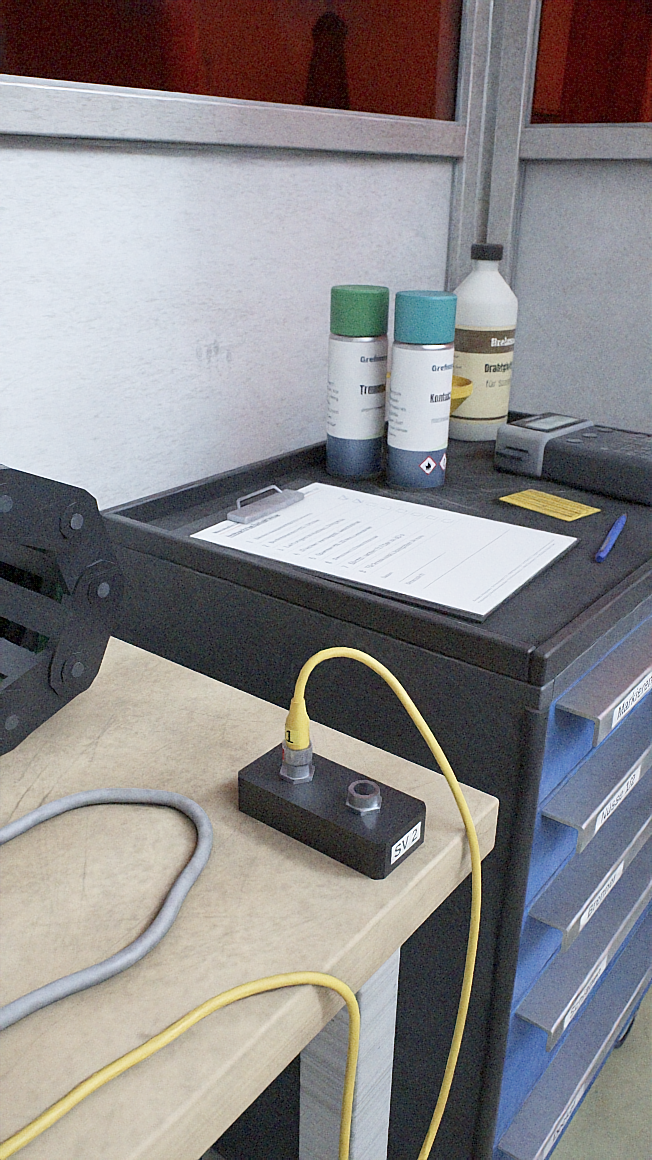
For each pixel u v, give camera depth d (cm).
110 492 101.2
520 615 75.5
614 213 132.9
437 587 79.2
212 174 101.3
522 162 137.9
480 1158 83.3
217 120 97.7
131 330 97.9
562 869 80.9
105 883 53.2
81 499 64.4
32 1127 39.0
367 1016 64.5
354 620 73.8
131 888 52.9
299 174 112.0
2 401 88.0
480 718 69.3
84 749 65.5
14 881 53.2
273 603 78.7
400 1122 89.2
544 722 66.1
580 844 71.2
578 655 69.6
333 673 76.9
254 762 60.0
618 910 91.9
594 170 132.8
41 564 66.3
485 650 67.2
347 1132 52.4
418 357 98.5
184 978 47.1
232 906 51.8
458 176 137.5
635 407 139.3
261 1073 45.1
